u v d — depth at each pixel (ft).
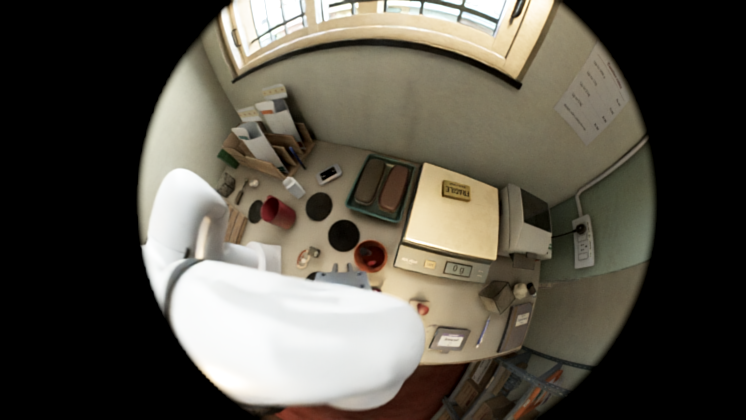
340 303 0.193
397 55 0.715
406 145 1.622
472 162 1.525
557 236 1.145
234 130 0.755
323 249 1.268
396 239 1.379
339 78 0.962
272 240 1.216
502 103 0.792
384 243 1.354
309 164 1.629
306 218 1.366
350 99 1.182
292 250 1.215
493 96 0.778
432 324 1.061
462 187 1.334
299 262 1.181
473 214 1.301
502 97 0.747
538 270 1.302
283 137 1.328
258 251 0.930
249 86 0.891
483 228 1.253
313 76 0.932
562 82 0.322
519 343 0.823
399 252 1.219
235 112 1.301
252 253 0.836
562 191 1.181
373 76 0.921
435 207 1.294
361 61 0.794
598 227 0.548
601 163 0.463
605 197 0.476
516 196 1.153
